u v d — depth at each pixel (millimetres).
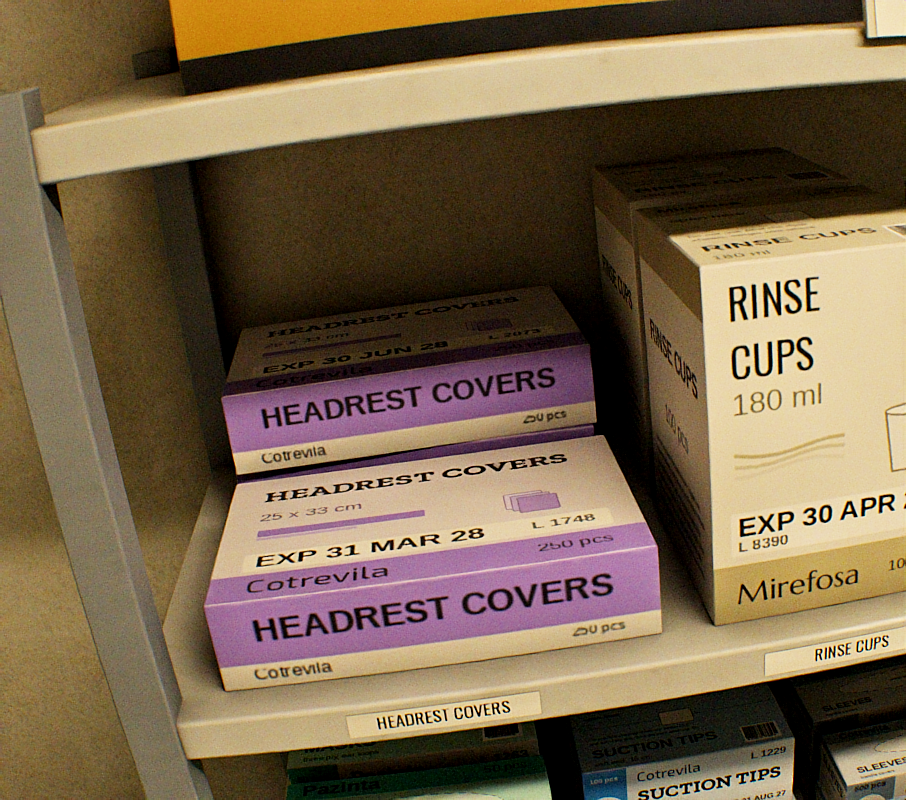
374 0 544
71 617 1061
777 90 936
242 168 930
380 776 805
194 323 936
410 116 520
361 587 635
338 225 952
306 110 516
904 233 605
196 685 662
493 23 552
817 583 654
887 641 639
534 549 653
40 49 882
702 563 672
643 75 521
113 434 1000
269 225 947
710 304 590
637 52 517
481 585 639
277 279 964
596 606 650
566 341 810
